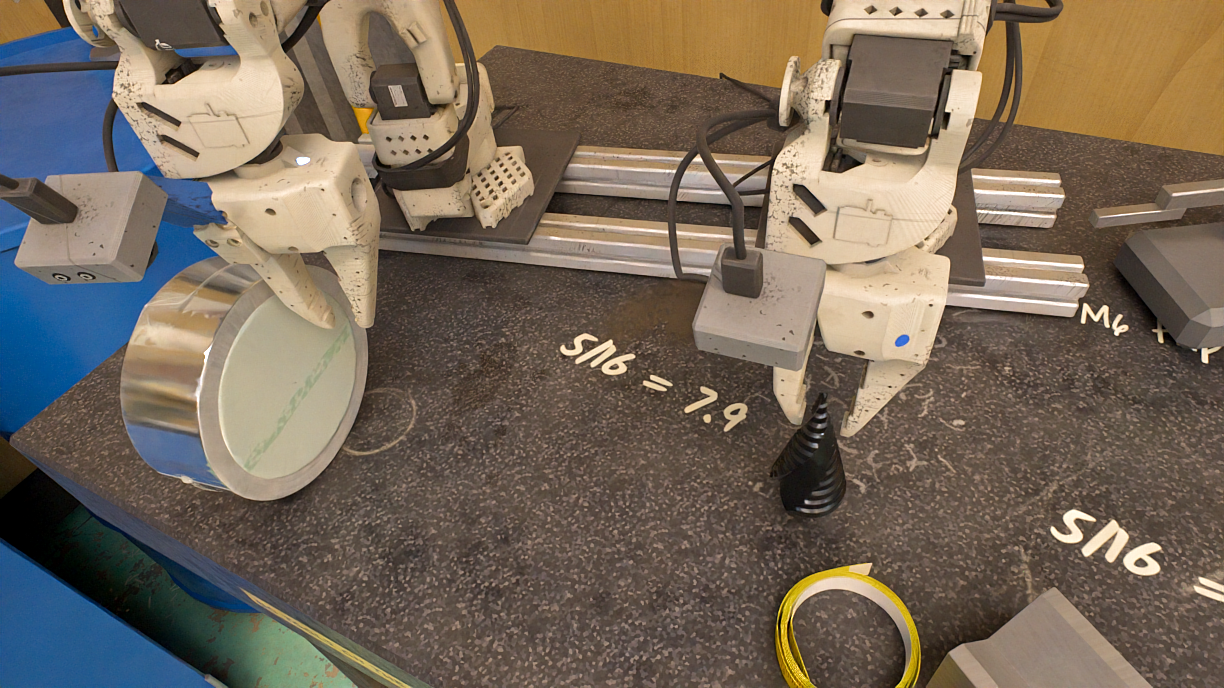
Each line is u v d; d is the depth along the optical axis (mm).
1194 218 534
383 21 1171
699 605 370
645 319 513
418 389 488
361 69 438
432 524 416
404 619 379
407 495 431
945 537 383
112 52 1043
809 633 356
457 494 429
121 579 1438
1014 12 282
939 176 253
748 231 521
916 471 411
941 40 241
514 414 466
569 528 407
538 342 508
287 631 1333
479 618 376
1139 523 379
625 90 742
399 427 467
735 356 239
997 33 644
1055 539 377
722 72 794
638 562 389
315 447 435
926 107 234
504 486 430
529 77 780
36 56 1089
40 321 823
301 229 302
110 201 242
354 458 454
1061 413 429
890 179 256
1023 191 524
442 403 478
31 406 910
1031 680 310
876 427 434
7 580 797
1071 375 447
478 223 547
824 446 347
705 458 430
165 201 258
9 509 1396
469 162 531
